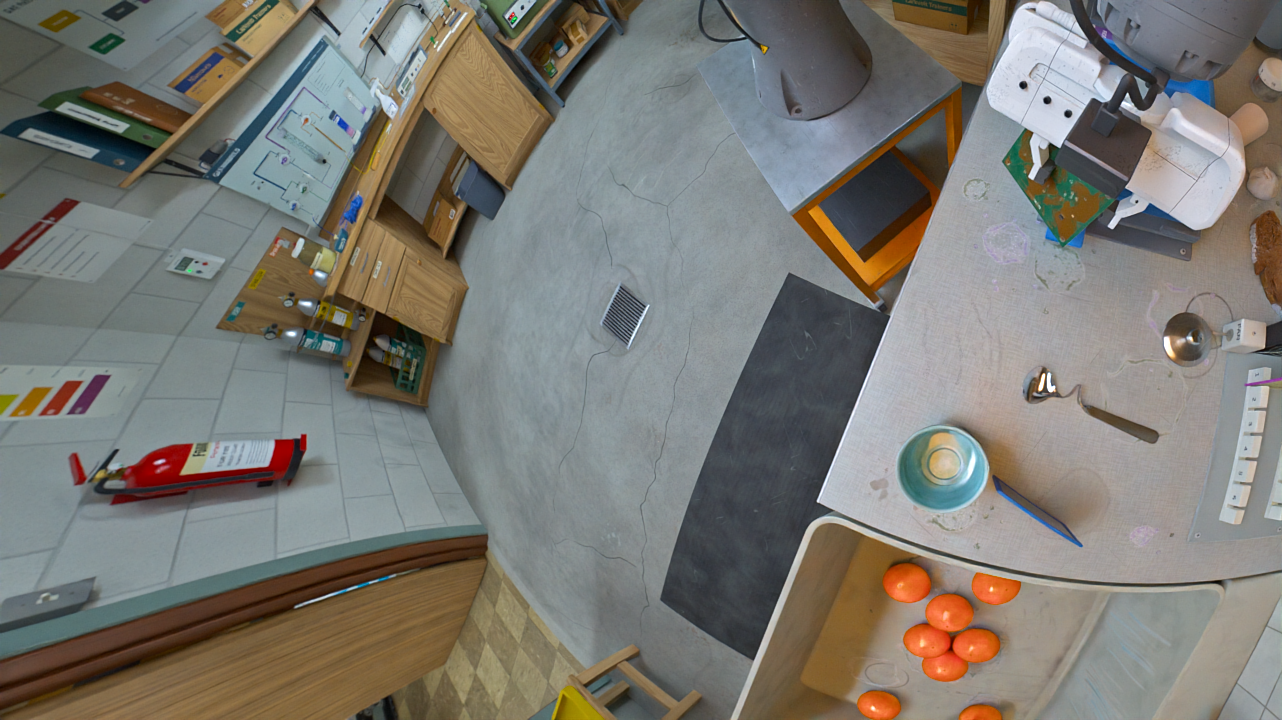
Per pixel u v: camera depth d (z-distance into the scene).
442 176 1.103
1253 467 0.304
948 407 0.399
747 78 0.786
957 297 0.472
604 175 1.530
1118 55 0.211
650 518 0.756
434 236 0.923
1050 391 0.404
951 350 0.436
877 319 1.265
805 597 0.294
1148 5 0.212
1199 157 0.260
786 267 1.356
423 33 0.851
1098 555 0.294
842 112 0.738
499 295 1.100
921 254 0.502
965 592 0.440
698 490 0.872
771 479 0.940
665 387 1.066
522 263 1.224
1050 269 0.492
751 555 0.764
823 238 0.754
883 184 1.198
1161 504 0.323
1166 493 0.330
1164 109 0.269
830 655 0.317
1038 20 0.297
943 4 1.466
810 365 1.166
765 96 0.715
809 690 0.230
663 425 0.985
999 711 0.222
